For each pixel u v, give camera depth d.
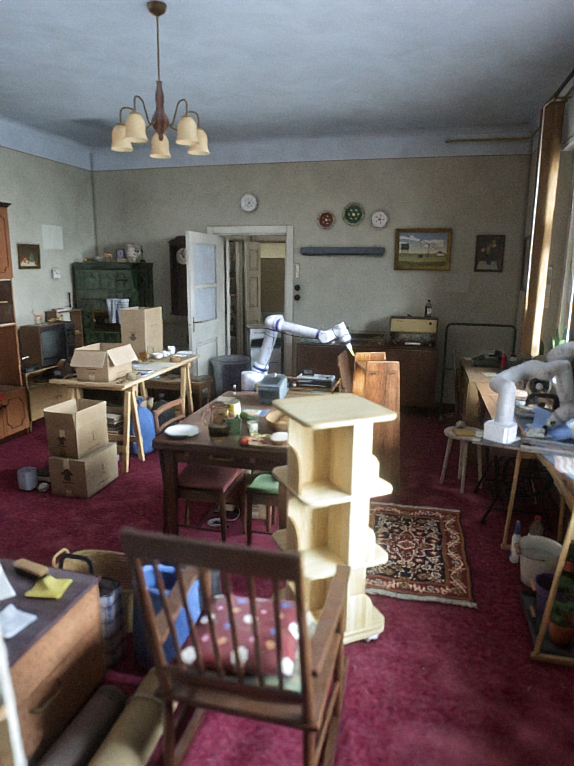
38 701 1.768
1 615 1.827
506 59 3.767
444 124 5.568
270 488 2.953
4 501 3.834
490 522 3.577
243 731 1.946
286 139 6.149
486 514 3.536
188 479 3.064
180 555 1.298
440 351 6.232
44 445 5.035
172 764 1.671
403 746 1.885
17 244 5.634
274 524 3.537
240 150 6.312
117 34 3.410
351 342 6.037
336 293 6.390
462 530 3.444
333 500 2.122
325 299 6.438
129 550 1.336
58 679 1.865
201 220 6.610
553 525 3.533
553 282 4.379
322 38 3.470
